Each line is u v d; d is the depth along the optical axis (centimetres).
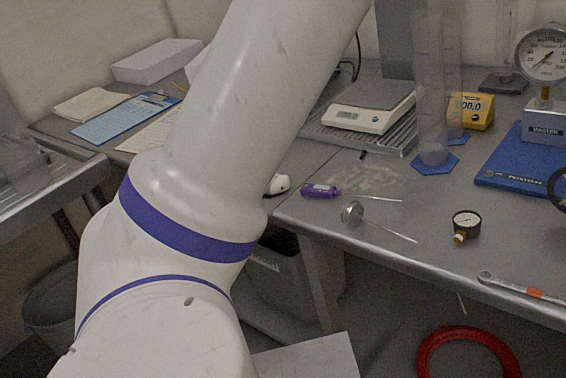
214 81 42.7
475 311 146.6
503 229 75.9
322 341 66.5
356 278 169.0
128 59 190.2
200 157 43.7
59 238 188.9
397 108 106.1
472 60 128.5
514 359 128.6
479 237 75.7
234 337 34.6
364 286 165.1
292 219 90.8
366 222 84.9
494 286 67.2
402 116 113.5
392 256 77.0
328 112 113.8
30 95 169.6
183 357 34.0
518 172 84.7
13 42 162.0
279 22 40.0
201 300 38.5
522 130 90.8
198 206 43.5
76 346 37.2
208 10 187.2
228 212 45.0
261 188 47.3
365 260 175.4
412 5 109.8
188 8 194.5
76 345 37.3
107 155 135.0
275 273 147.3
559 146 87.9
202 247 44.3
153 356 34.6
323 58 42.3
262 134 43.3
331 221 87.3
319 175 101.0
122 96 169.7
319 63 42.3
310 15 39.8
